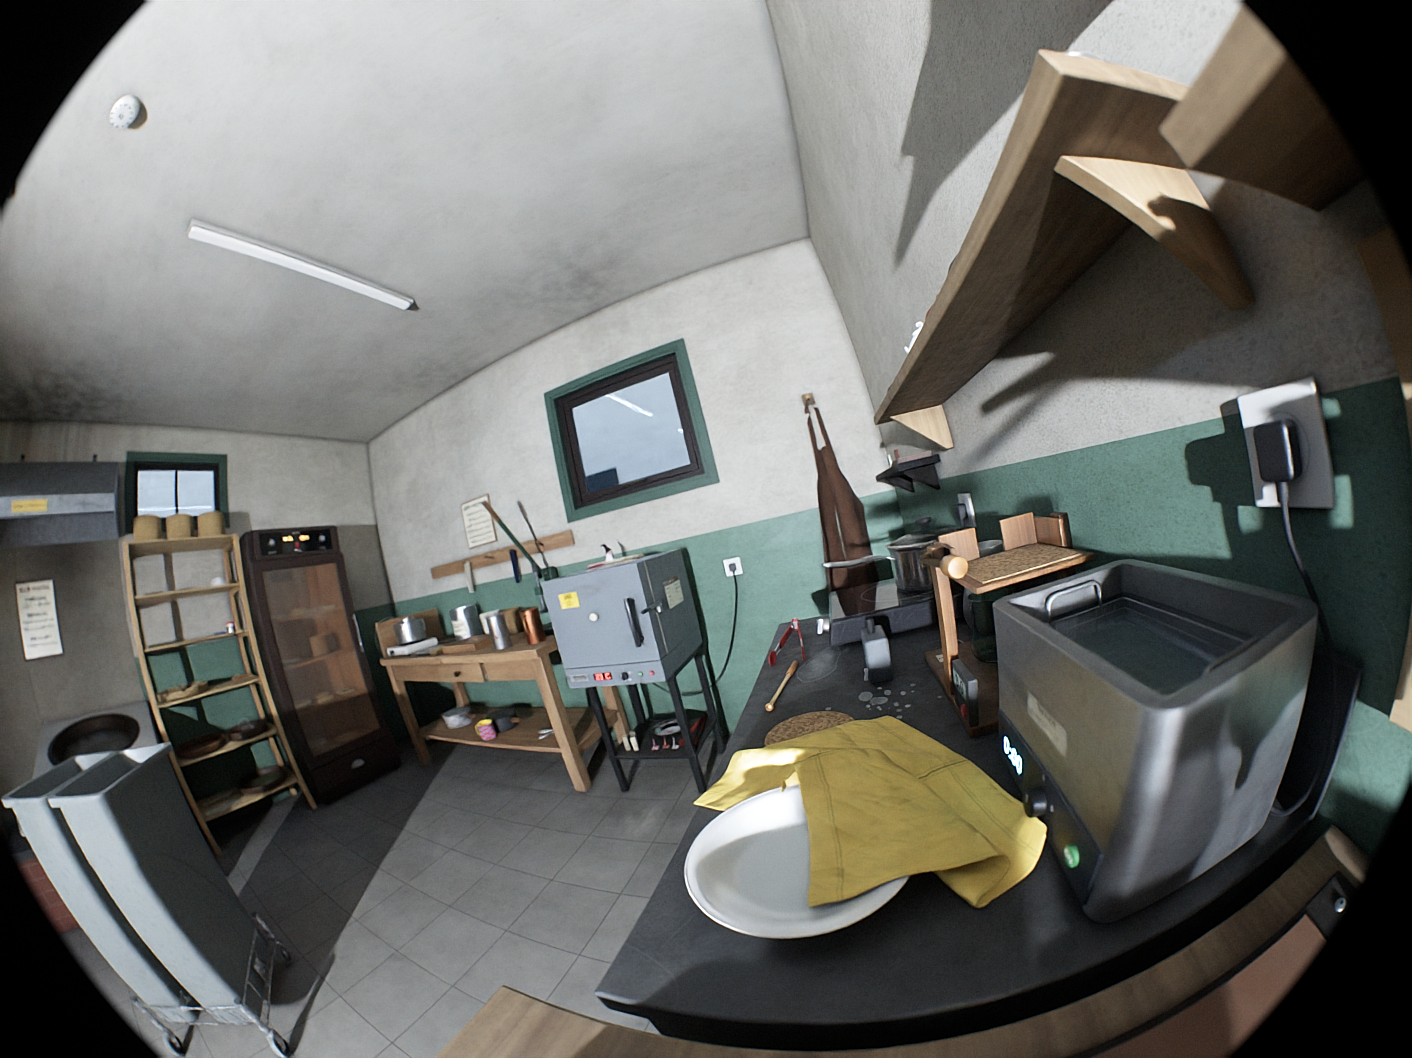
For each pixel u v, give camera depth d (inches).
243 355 51.18
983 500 31.93
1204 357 6.19
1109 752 5.15
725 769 18.76
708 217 66.42
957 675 16.46
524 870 48.20
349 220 39.01
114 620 31.81
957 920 6.50
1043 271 11.00
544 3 19.10
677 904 10.17
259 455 80.59
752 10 23.96
